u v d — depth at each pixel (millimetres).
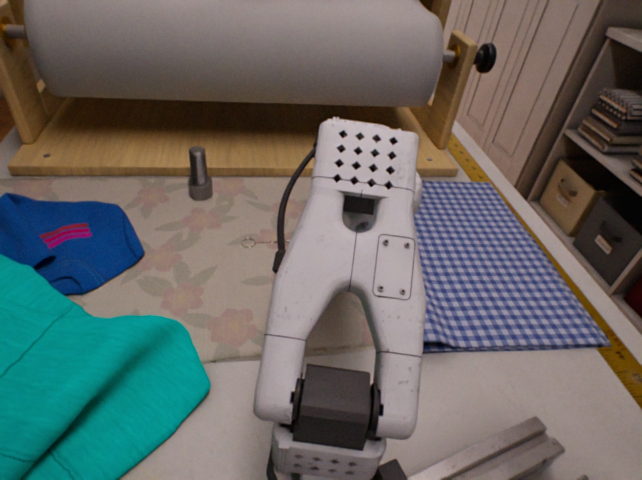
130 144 611
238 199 560
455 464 299
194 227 509
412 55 572
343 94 597
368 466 195
